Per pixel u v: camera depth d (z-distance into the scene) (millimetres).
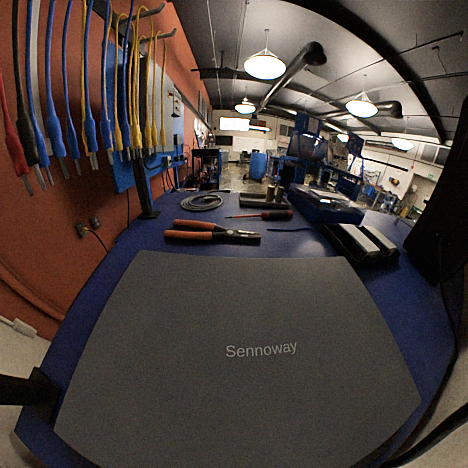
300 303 115
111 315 81
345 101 2771
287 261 165
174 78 1456
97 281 124
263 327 96
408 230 366
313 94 3139
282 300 119
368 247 176
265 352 77
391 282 137
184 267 148
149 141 157
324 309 106
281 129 7941
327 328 88
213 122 7596
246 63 1427
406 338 55
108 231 966
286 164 2338
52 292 326
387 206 3337
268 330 94
